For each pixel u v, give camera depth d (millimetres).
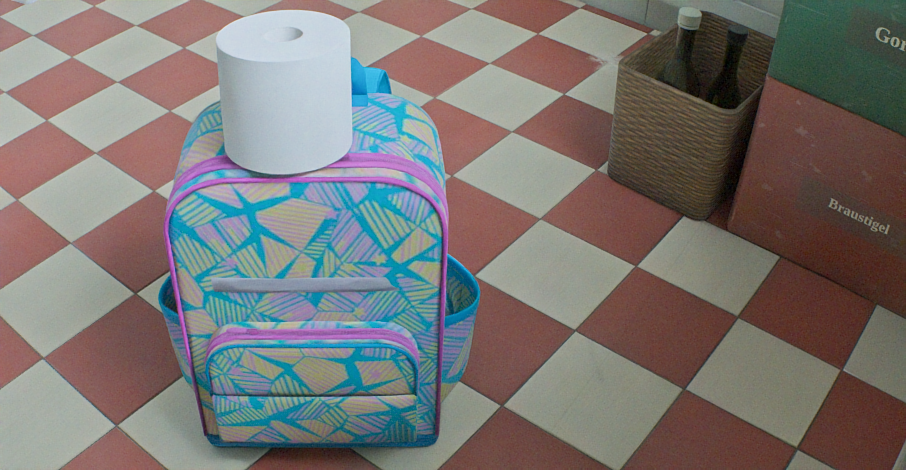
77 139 1599
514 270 1378
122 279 1327
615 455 1124
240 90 814
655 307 1328
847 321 1316
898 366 1245
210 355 946
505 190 1524
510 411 1176
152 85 1743
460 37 1920
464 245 1417
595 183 1549
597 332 1286
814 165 1301
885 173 1229
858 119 1217
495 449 1127
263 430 1017
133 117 1656
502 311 1312
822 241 1356
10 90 1728
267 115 819
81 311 1272
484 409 1175
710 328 1298
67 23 1948
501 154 1602
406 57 1847
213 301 950
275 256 918
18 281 1312
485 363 1235
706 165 1405
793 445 1138
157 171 1531
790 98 1273
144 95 1715
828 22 1172
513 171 1565
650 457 1122
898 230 1258
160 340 1239
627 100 1441
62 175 1516
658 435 1149
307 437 1029
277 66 792
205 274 929
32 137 1602
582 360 1245
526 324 1294
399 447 1124
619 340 1275
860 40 1154
